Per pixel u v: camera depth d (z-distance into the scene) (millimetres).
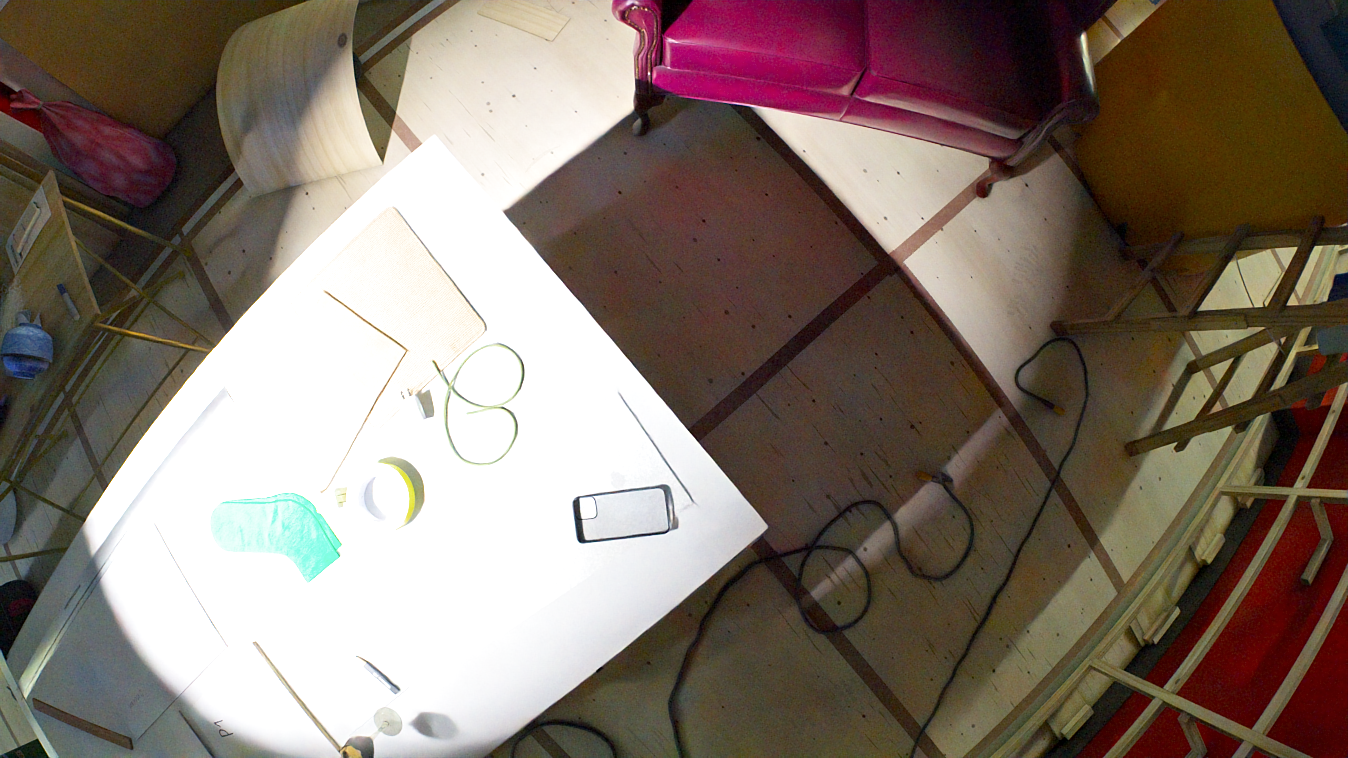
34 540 1642
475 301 913
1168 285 1690
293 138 1543
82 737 872
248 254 1688
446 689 886
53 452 1658
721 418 1666
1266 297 1690
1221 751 1054
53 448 1659
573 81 1712
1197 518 1638
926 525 1654
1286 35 734
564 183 1696
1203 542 1637
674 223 1691
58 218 987
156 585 885
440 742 882
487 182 1696
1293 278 866
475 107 1708
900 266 1686
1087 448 1664
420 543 893
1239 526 1595
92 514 896
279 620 890
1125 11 1745
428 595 890
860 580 1647
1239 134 1022
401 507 875
